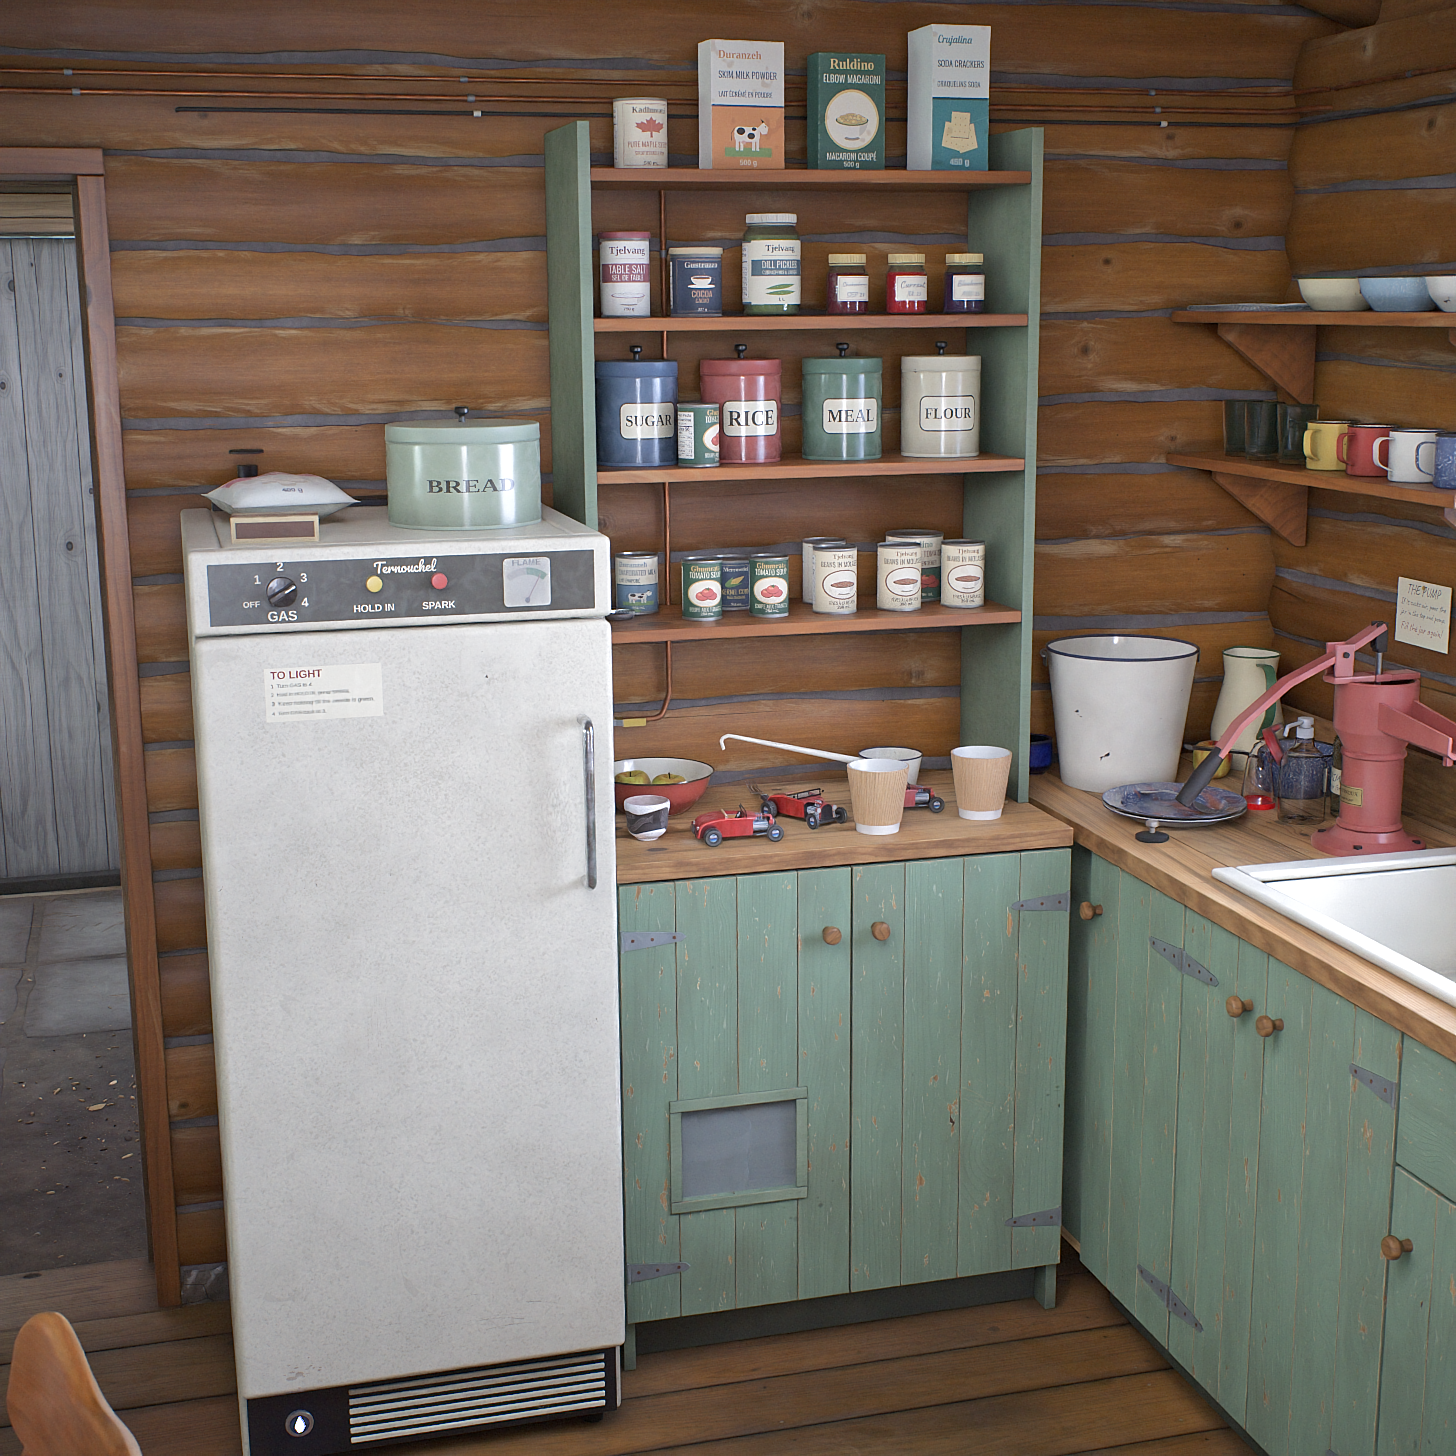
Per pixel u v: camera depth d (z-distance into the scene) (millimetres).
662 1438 3208
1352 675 3193
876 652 3756
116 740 3598
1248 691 3778
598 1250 3111
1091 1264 3522
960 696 3809
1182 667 3592
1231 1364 3058
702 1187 3631
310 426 3414
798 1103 3367
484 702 2895
